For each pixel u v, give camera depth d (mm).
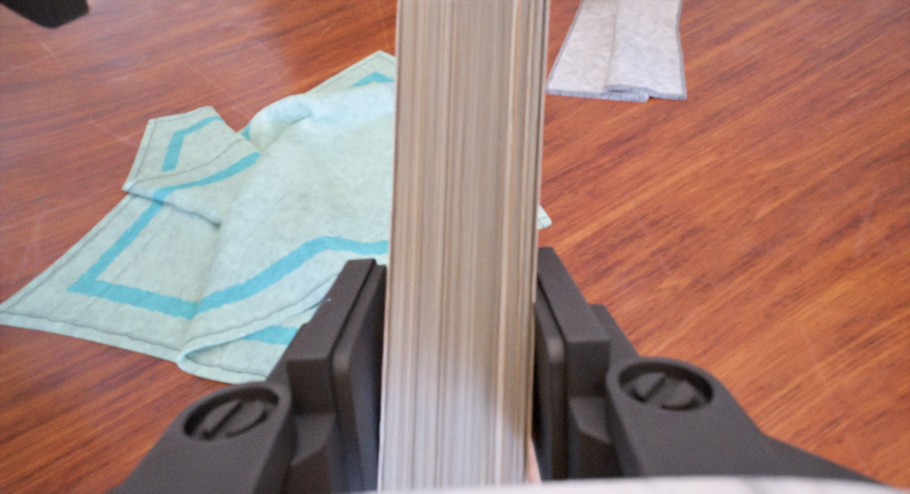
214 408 59
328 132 545
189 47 707
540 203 448
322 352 62
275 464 50
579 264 401
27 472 350
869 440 304
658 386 57
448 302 76
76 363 397
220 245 433
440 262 76
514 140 75
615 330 79
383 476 77
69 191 531
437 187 76
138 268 449
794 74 520
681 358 343
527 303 75
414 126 76
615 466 56
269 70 647
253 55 675
